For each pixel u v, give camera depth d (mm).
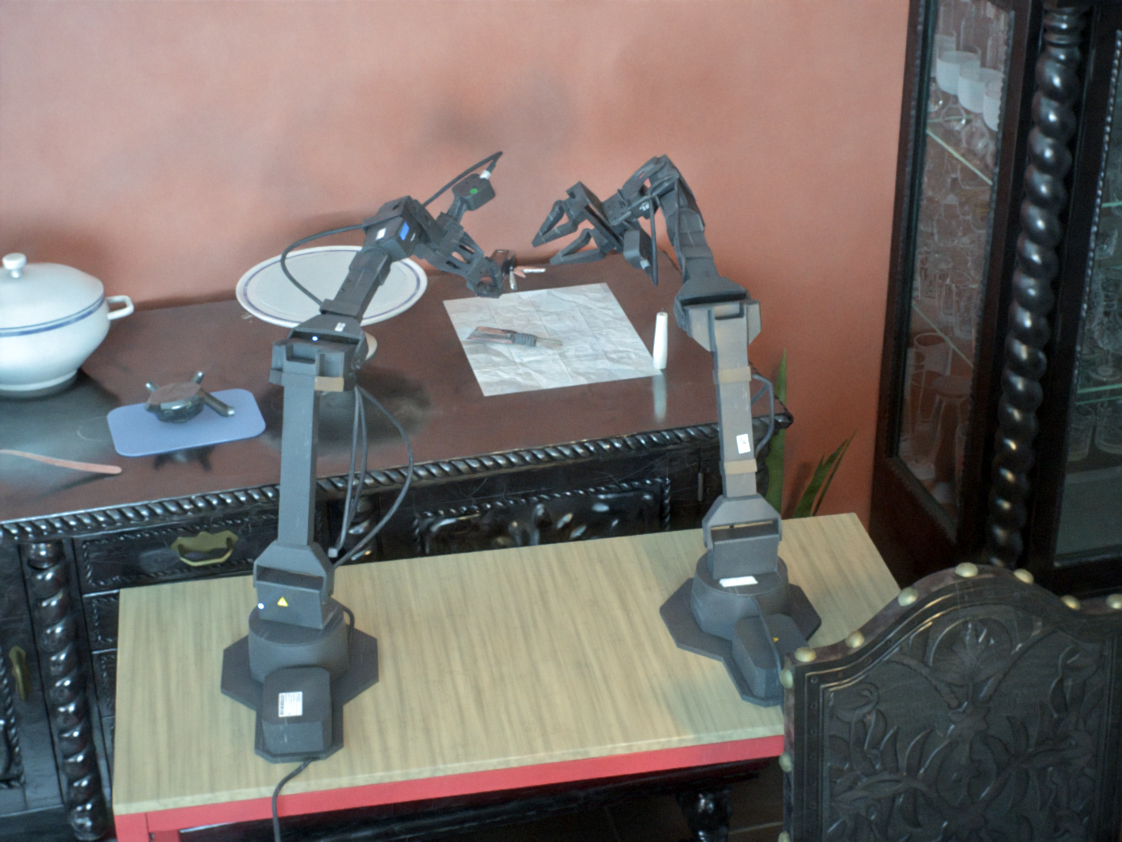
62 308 2963
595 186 3472
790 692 2269
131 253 3305
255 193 3312
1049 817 2419
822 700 2267
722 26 3391
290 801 2414
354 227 2705
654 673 2591
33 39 3095
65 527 2714
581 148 3430
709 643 2634
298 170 3313
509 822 3195
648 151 3467
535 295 3315
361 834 3123
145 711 2529
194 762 2437
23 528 2701
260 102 3240
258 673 2561
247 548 2894
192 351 3144
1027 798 2398
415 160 3360
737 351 2587
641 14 3342
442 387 3030
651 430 2908
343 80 3259
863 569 2804
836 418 3845
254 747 2448
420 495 2929
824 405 3823
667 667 2602
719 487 3102
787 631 2579
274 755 2434
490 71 3319
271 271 3141
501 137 3381
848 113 3535
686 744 2480
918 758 2330
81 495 2757
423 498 2933
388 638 2665
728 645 2629
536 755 2446
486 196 2787
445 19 3256
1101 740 2397
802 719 2271
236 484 2780
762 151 3526
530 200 3452
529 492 2977
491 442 2879
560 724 2498
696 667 2602
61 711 2891
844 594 2749
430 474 2830
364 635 2657
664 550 2852
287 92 3244
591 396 3000
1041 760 2381
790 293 3682
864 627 2281
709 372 3066
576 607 2726
